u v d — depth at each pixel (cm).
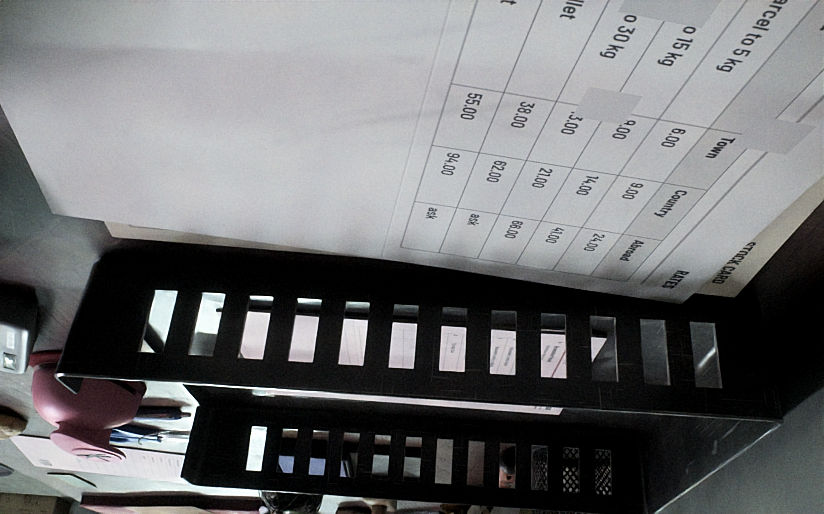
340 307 39.6
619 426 60.5
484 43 24.6
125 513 110.2
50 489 540.4
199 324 47.8
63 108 29.0
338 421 62.5
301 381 37.8
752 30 23.2
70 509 562.5
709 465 46.5
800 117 26.5
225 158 31.3
